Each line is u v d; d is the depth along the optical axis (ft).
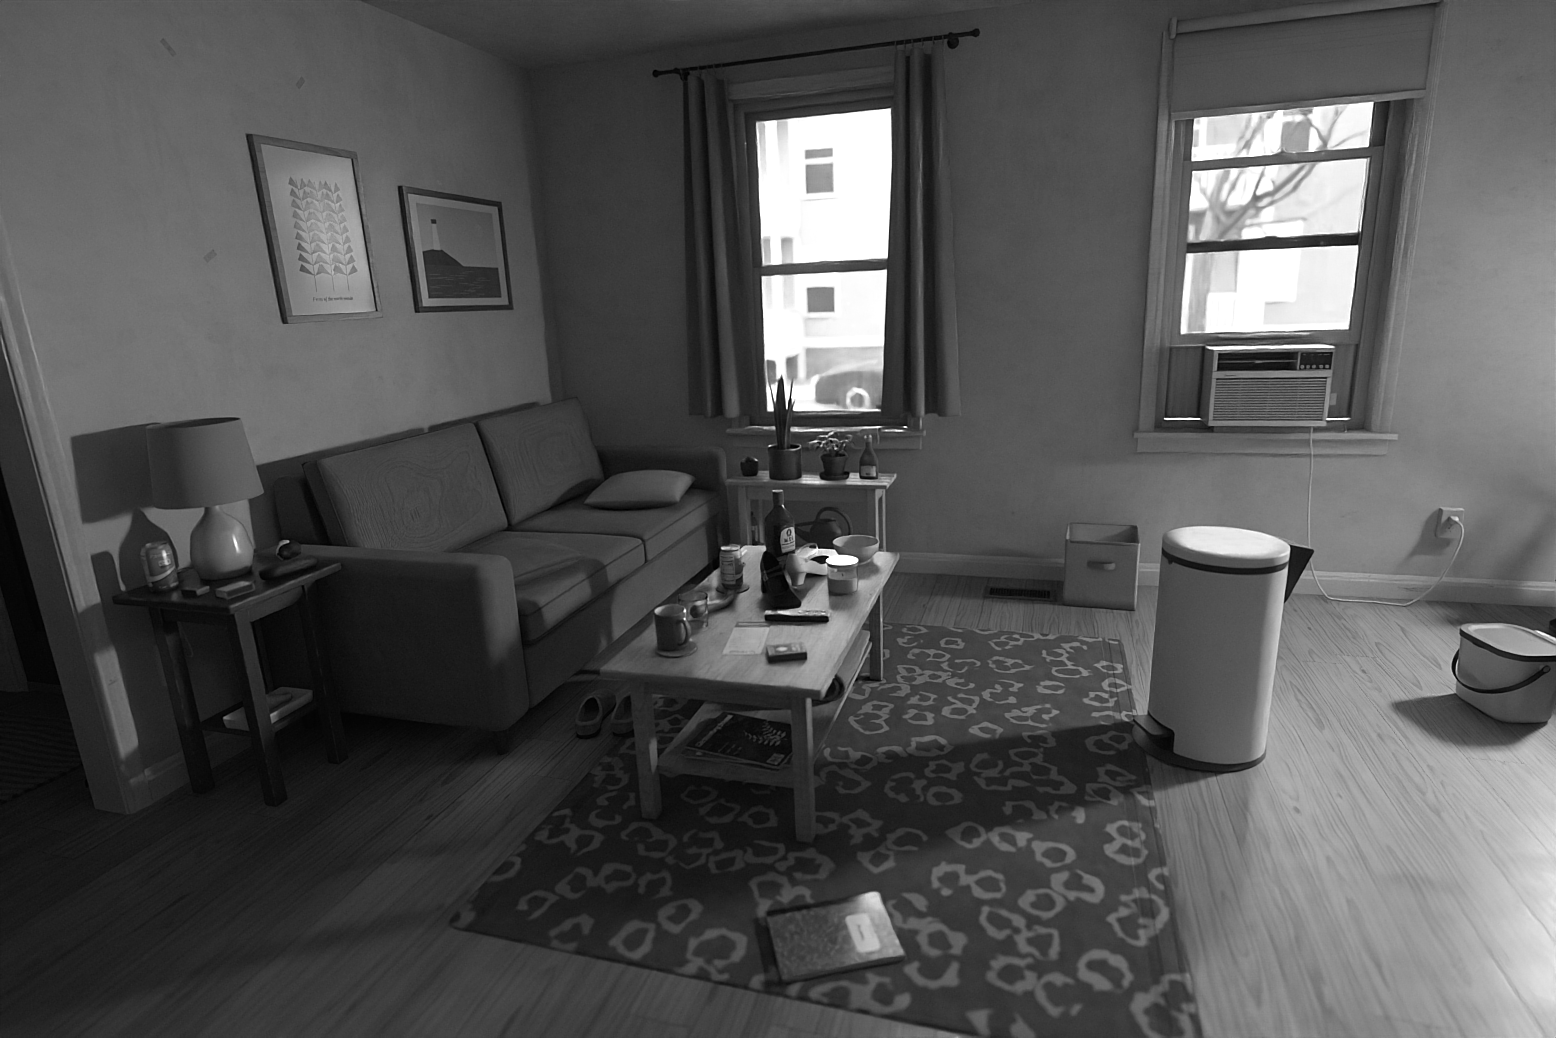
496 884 6.415
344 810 7.480
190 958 5.824
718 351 12.941
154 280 7.625
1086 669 9.550
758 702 6.575
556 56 12.278
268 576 7.409
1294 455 11.213
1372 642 9.958
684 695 6.756
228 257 8.303
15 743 8.897
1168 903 5.930
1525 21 9.461
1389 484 10.980
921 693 9.149
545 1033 5.103
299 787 7.875
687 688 6.731
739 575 8.307
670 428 13.723
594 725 8.516
